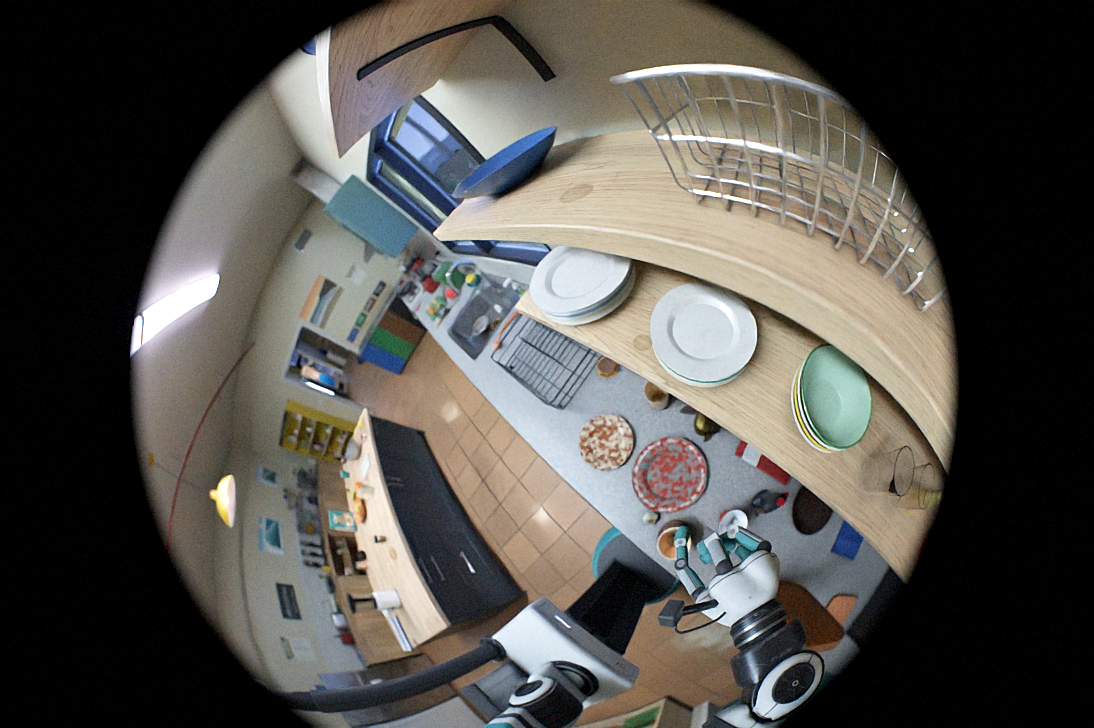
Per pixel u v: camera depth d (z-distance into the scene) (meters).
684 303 0.376
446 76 0.176
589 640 0.319
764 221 0.083
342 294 2.870
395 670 1.009
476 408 2.524
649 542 0.597
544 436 0.933
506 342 1.244
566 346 1.003
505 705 0.174
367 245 1.737
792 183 0.066
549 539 1.619
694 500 0.565
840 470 0.159
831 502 0.152
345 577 1.937
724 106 0.089
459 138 0.393
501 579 1.496
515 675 0.278
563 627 0.344
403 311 3.410
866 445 0.129
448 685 1.173
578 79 0.153
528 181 0.271
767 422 0.273
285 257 1.831
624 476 0.723
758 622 0.074
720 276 0.110
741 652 0.059
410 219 1.403
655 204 0.132
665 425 0.712
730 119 0.102
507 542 1.778
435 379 3.182
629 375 0.839
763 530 0.417
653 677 0.690
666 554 0.494
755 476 0.497
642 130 0.195
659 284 0.463
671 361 0.352
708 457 0.603
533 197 0.232
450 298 1.833
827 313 0.058
